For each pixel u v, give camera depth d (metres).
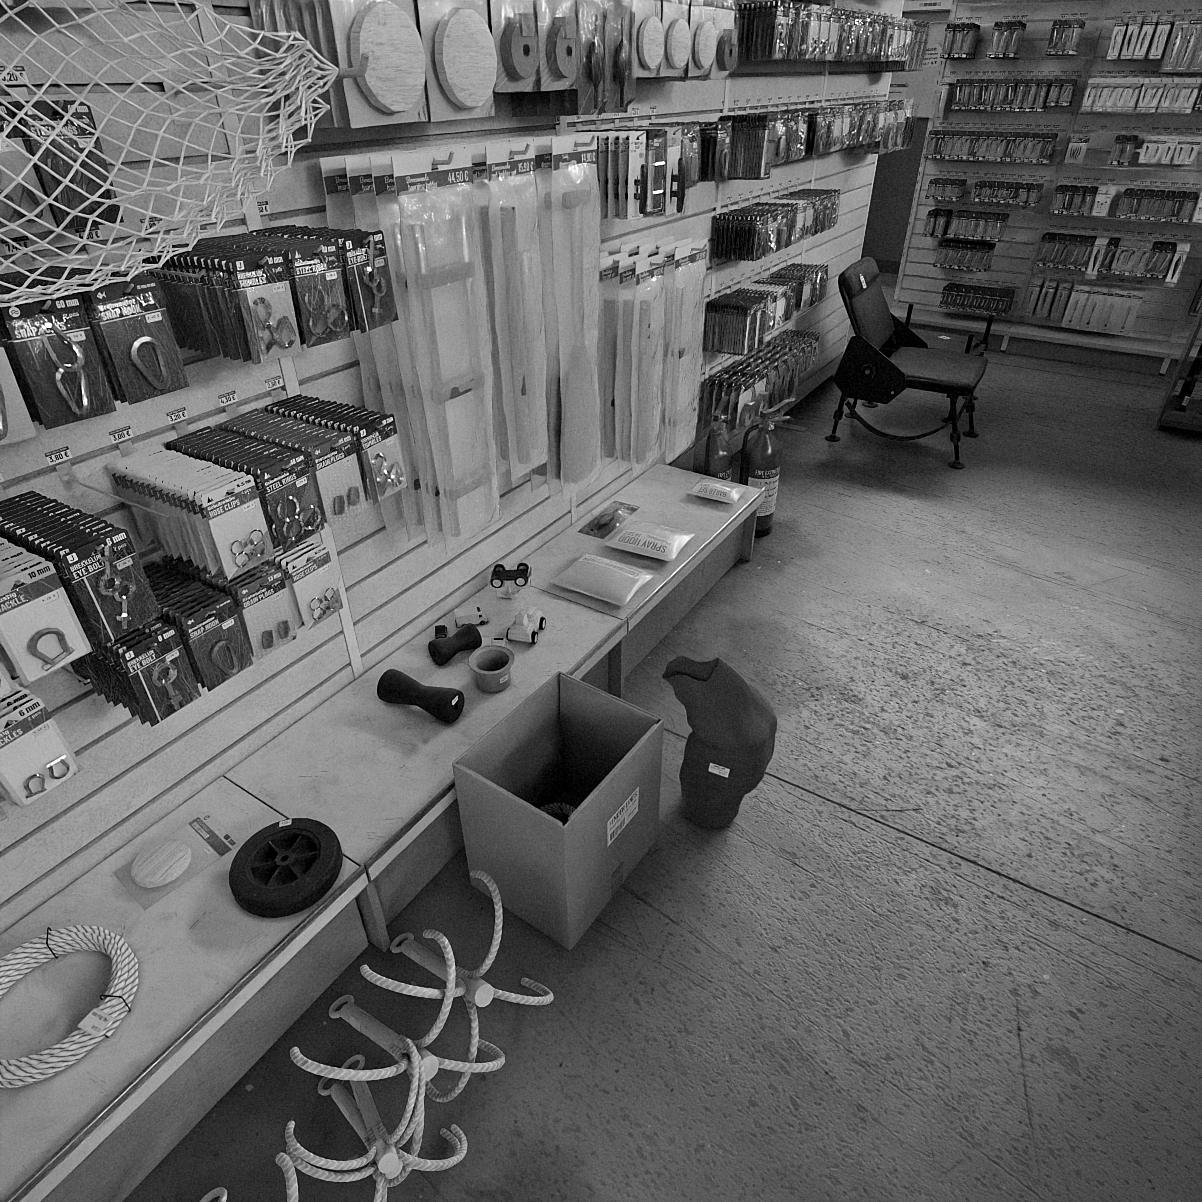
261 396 1.516
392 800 1.634
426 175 1.384
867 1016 1.553
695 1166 1.343
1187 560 2.975
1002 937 1.692
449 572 2.152
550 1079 1.460
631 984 1.610
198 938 1.377
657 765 1.745
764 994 1.591
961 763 2.116
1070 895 1.777
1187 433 4.001
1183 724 2.235
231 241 1.295
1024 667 2.452
